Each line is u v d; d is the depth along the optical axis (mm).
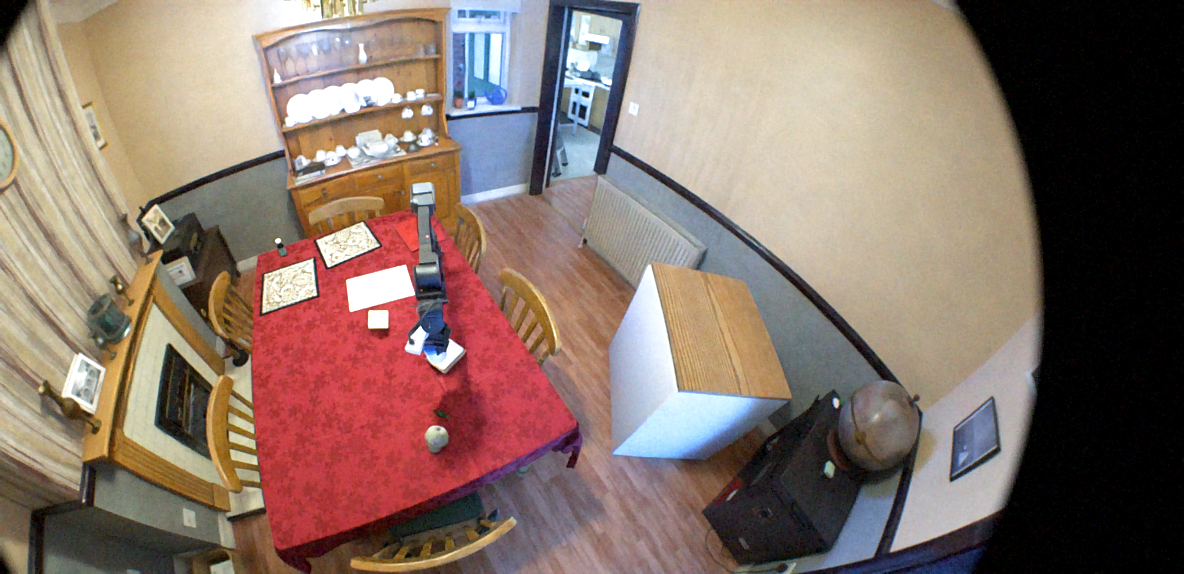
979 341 429
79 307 690
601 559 1296
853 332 1067
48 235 535
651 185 2102
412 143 2274
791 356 1458
